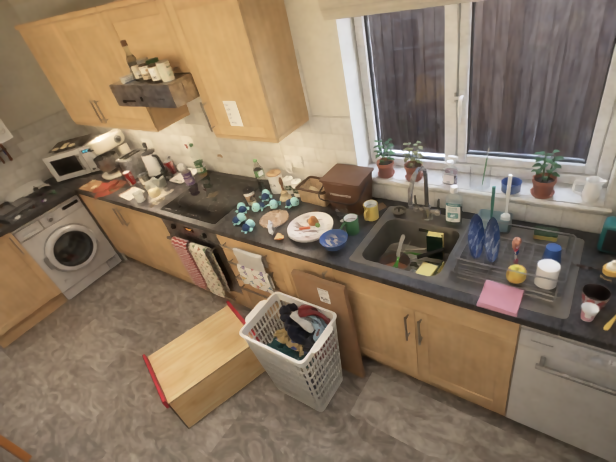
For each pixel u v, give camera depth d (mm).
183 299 3366
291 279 2328
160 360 2486
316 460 2094
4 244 3144
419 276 1758
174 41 2042
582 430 1708
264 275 2384
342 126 2161
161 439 2378
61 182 3672
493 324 1609
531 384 1710
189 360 2436
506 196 1773
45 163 3543
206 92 2153
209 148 2993
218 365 2359
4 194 3558
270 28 1865
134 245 3553
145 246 3390
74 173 3645
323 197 2332
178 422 2445
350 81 2027
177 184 3094
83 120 3197
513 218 1923
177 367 2412
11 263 3210
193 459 2239
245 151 2771
